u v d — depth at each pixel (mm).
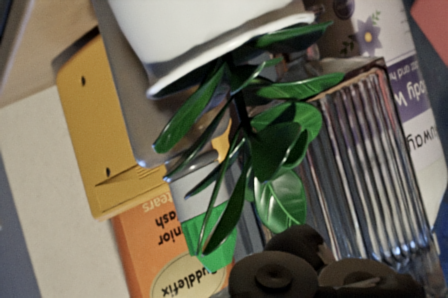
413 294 133
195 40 270
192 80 328
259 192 305
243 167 309
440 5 561
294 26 315
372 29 611
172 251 540
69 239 620
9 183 604
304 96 309
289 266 137
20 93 555
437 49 572
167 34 273
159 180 454
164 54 277
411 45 637
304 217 320
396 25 625
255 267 136
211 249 284
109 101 465
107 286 630
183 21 269
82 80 475
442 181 637
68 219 621
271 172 265
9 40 435
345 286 138
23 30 403
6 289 860
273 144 276
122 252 544
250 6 271
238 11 269
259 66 259
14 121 608
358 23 608
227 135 433
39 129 616
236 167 1769
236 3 268
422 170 622
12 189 604
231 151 295
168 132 283
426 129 630
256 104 331
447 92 2038
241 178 295
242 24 270
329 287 133
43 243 611
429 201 628
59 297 613
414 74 631
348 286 138
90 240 627
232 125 438
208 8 267
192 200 362
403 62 624
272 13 275
